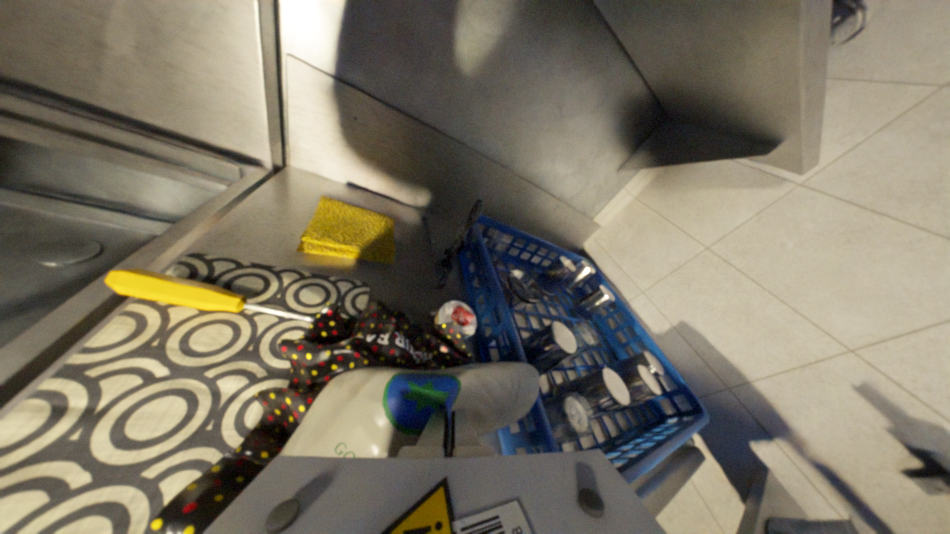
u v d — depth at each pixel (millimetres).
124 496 112
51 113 228
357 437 108
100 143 260
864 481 284
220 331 190
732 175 493
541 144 518
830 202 361
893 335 289
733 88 307
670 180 616
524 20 345
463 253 486
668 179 622
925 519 242
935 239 273
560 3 335
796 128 289
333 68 343
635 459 234
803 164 340
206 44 260
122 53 245
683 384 432
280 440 160
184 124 313
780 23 197
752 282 435
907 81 308
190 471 131
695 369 490
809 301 365
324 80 339
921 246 281
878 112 328
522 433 228
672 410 470
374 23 314
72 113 259
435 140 449
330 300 270
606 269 751
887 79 324
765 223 432
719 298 478
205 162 308
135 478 118
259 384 180
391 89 382
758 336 413
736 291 455
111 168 314
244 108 318
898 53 317
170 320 175
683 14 257
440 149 465
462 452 75
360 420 112
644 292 627
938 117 282
